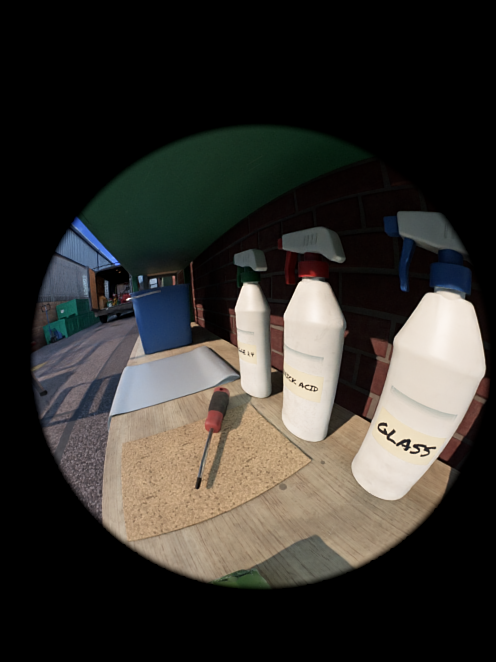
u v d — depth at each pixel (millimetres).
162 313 614
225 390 325
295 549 98
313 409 217
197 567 75
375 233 200
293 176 180
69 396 605
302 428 237
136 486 148
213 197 241
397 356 117
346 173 180
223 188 213
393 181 127
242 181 196
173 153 98
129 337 1909
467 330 61
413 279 177
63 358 1282
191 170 144
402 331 113
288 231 356
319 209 266
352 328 298
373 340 266
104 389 719
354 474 168
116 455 189
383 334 247
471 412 120
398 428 113
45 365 1074
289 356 225
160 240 423
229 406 332
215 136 86
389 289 216
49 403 501
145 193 165
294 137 92
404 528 83
